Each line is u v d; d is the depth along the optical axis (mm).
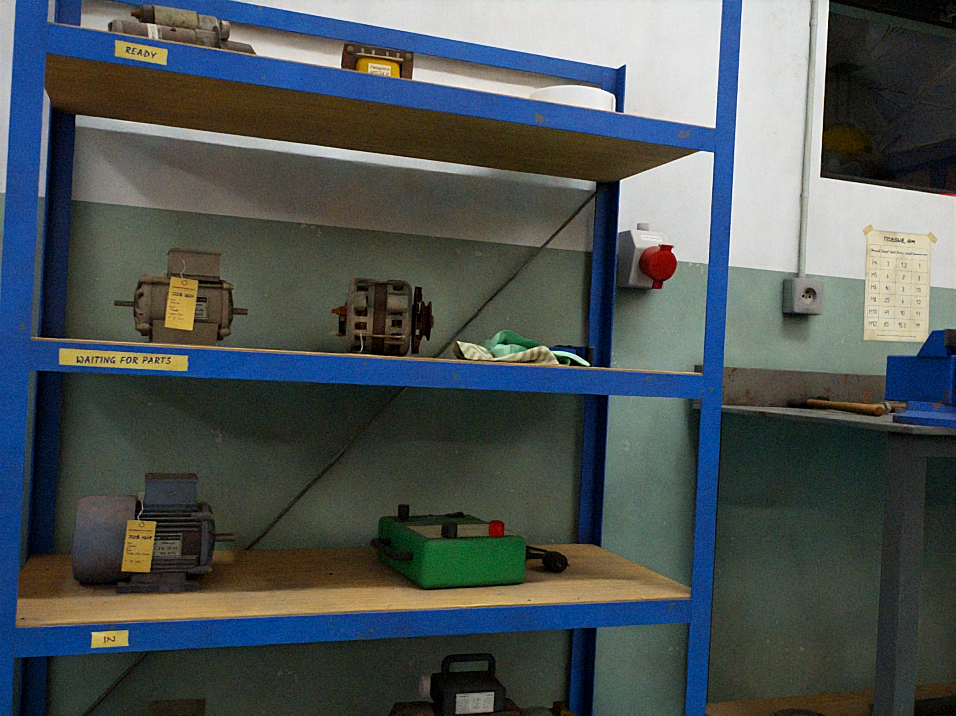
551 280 2004
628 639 2083
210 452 1770
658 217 2091
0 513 1219
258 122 1645
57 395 1656
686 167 2114
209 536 1483
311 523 1837
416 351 1626
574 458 2030
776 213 2199
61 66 1373
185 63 1288
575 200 2021
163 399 1739
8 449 1221
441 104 1414
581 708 2020
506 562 1583
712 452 1589
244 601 1402
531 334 1991
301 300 1823
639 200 2074
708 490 1588
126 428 1718
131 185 1714
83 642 1256
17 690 1664
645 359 2086
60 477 1682
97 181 1694
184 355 1294
